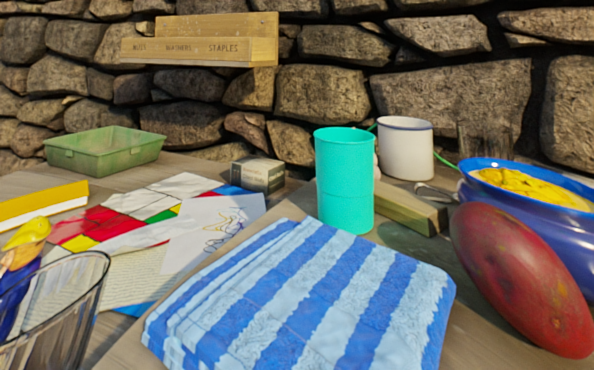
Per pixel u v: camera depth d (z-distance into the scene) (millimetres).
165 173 840
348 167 425
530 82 726
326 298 305
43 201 689
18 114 1488
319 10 939
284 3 985
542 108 697
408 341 271
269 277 325
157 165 895
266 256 353
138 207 667
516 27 721
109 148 1040
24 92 1560
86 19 1421
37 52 1551
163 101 1242
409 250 401
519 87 706
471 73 734
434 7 804
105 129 1053
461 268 384
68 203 684
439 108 750
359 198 425
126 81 1222
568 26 680
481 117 718
